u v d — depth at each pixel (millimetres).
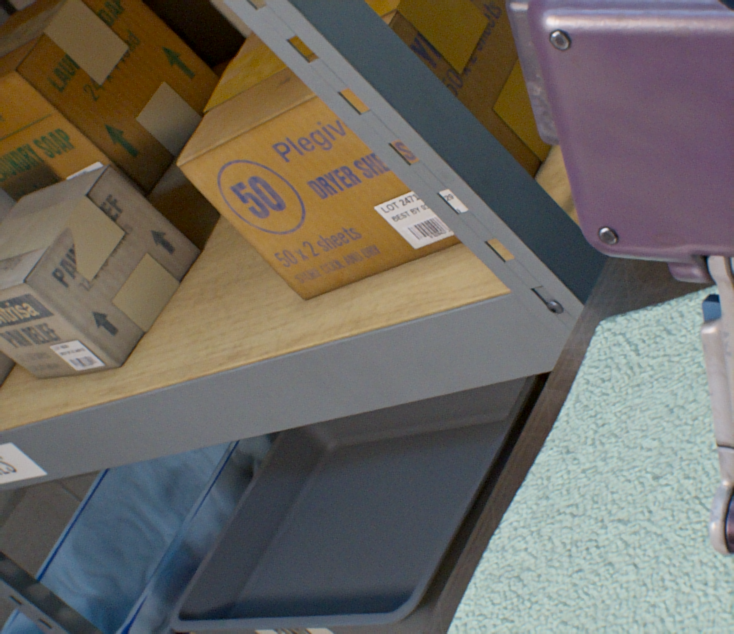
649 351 832
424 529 1688
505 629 762
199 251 1411
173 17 1755
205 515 2017
